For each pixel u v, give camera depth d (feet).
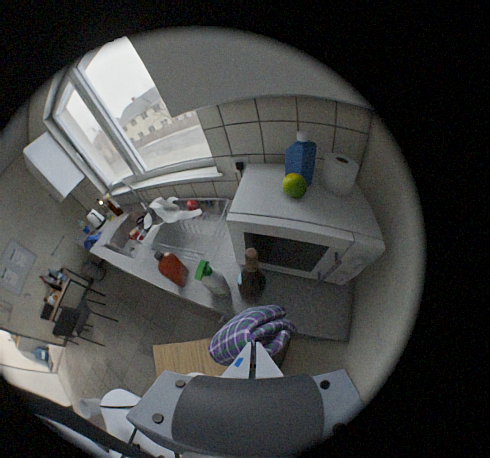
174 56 0.290
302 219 0.912
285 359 2.594
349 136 0.650
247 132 1.366
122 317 5.534
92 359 4.681
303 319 1.194
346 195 0.823
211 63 0.315
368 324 0.591
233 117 1.244
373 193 0.690
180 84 0.482
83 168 3.367
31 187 3.449
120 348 4.687
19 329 3.098
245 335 0.453
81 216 6.490
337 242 0.756
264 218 1.058
